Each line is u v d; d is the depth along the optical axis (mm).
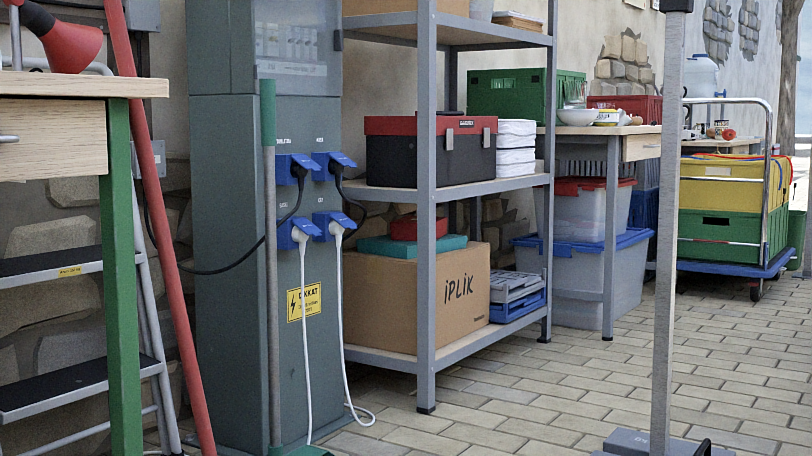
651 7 5010
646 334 2794
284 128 1751
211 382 1826
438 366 2074
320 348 1909
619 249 2836
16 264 1505
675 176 1591
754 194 3264
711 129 4873
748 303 3261
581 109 2677
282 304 1784
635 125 3005
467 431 1934
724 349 2613
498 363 2466
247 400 1768
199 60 1741
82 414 1745
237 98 1691
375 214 2633
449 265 2185
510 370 2398
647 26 4999
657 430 1664
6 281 1435
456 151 2139
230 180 1727
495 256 3439
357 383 2291
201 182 1777
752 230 3282
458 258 2227
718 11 6689
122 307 1023
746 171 3272
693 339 2731
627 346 2648
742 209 3295
